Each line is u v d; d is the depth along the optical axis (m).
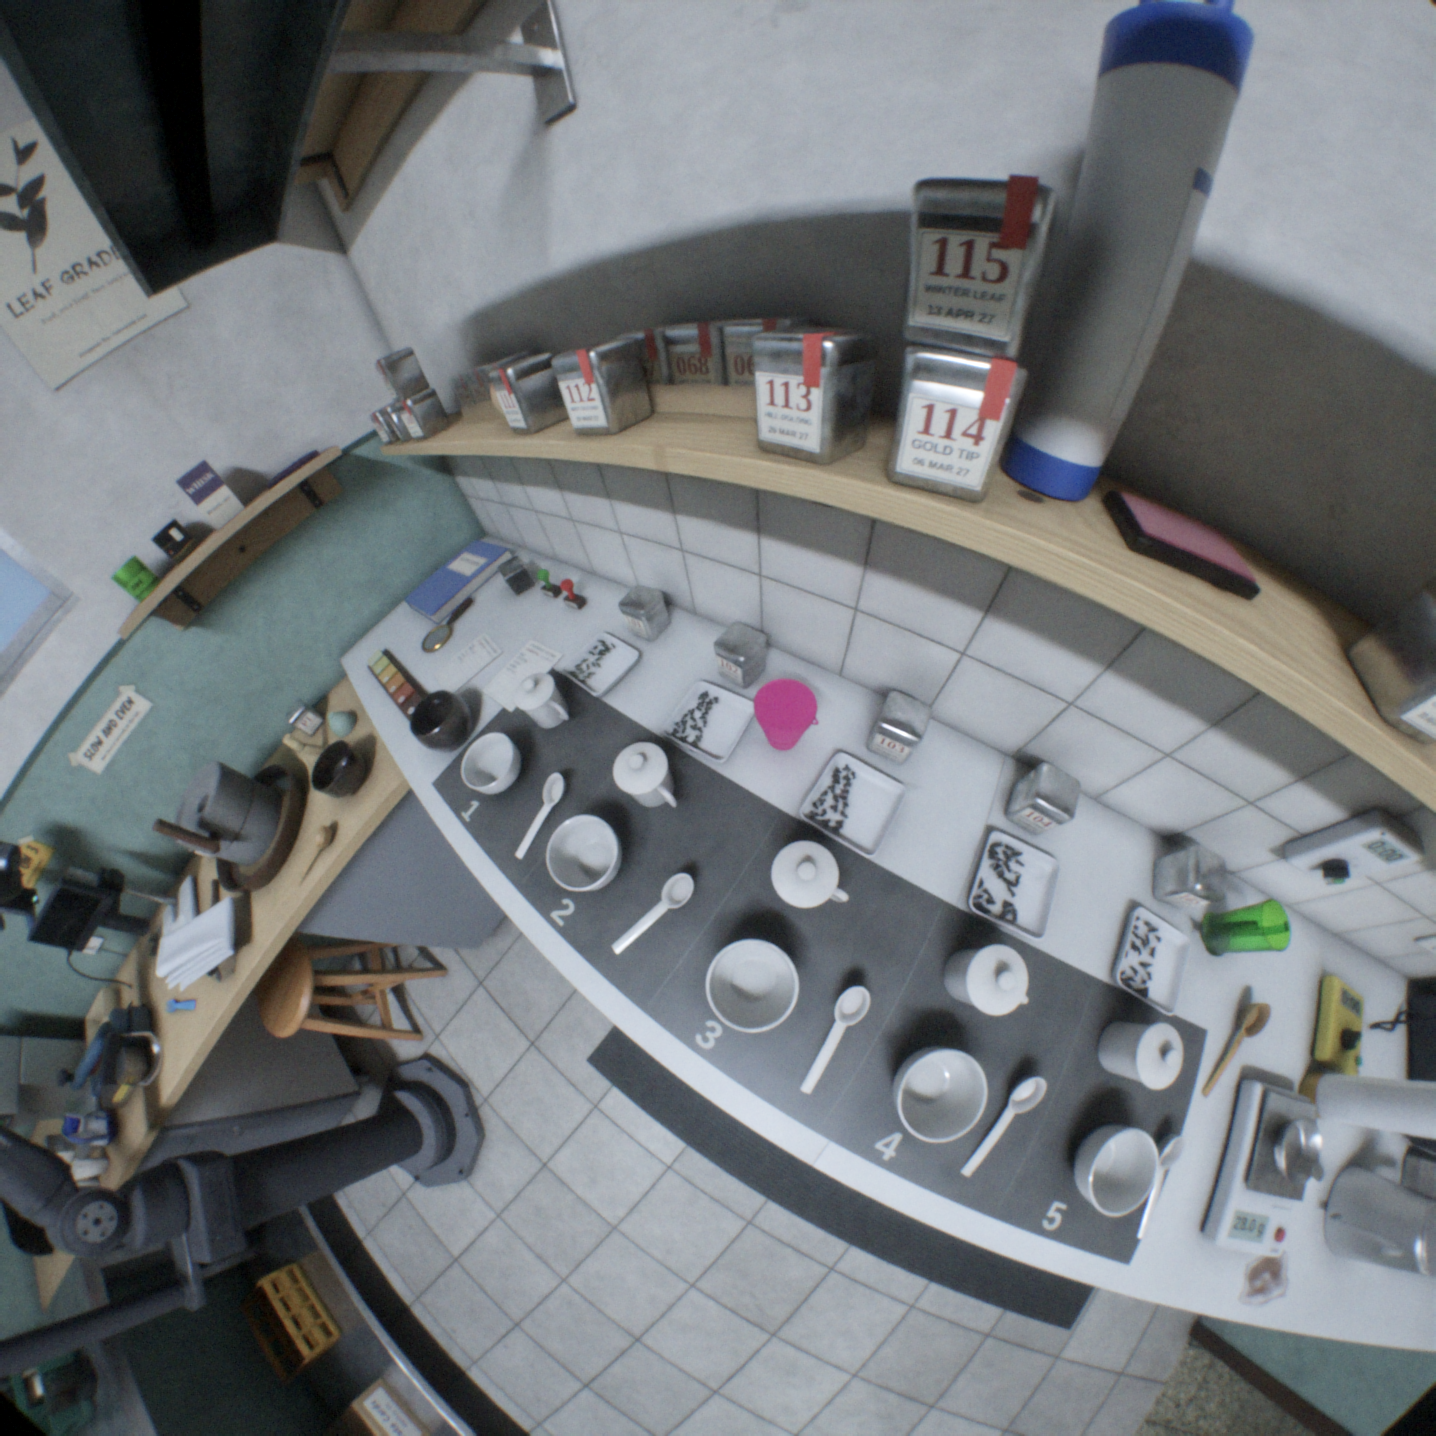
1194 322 0.100
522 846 0.499
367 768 0.674
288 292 0.361
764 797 0.511
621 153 0.185
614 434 0.315
